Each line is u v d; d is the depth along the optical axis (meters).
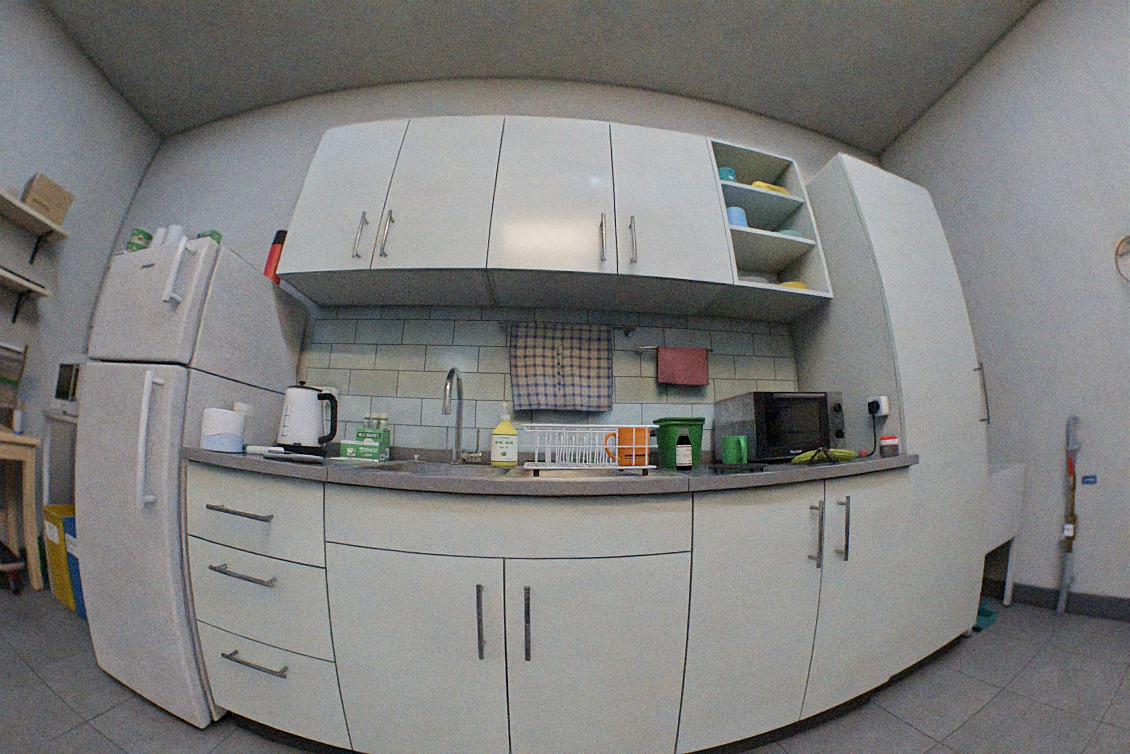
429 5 1.206
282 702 0.565
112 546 0.526
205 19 0.863
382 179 1.147
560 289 1.271
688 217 1.220
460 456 1.158
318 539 0.678
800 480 0.783
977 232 1.272
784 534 0.775
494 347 1.385
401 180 1.152
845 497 0.807
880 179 1.115
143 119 1.225
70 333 1.027
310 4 1.037
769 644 0.714
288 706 0.565
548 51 1.535
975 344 1.358
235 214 1.401
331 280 1.134
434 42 1.421
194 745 0.402
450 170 1.175
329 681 0.603
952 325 1.012
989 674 0.566
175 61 0.994
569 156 1.229
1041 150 0.762
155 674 0.462
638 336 1.446
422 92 1.633
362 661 0.627
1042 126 0.709
